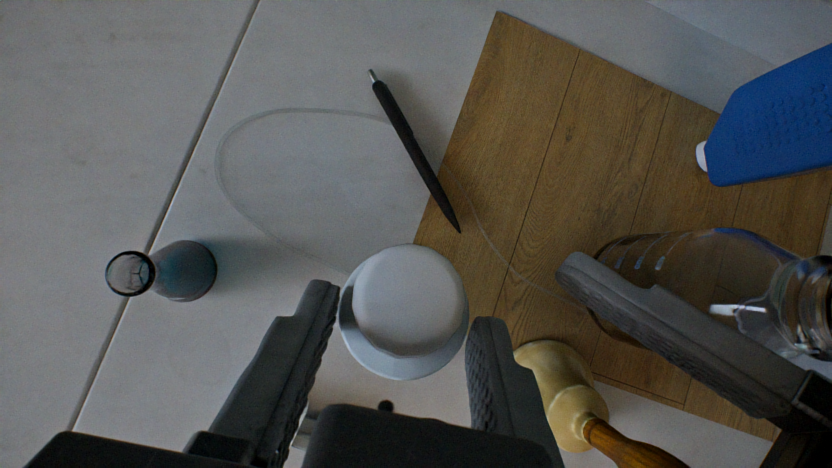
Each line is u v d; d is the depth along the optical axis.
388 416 0.054
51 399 0.278
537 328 0.331
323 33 0.323
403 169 0.326
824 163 0.251
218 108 0.307
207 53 0.309
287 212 0.310
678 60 0.371
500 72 0.341
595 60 0.355
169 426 0.288
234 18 0.313
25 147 0.286
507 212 0.334
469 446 0.052
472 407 0.128
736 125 0.301
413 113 0.330
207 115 0.307
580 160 0.347
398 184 0.324
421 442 0.051
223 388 0.295
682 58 0.372
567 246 0.340
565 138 0.346
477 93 0.337
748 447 0.356
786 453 0.127
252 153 0.309
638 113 0.358
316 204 0.314
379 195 0.321
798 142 0.263
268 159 0.310
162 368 0.290
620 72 0.358
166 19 0.306
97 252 0.288
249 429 0.086
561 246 0.339
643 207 0.353
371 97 0.325
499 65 0.341
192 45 0.307
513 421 0.105
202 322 0.296
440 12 0.339
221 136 0.306
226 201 0.304
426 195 0.327
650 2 0.367
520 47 0.345
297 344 0.112
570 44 0.353
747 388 0.121
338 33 0.325
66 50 0.294
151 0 0.305
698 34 0.376
